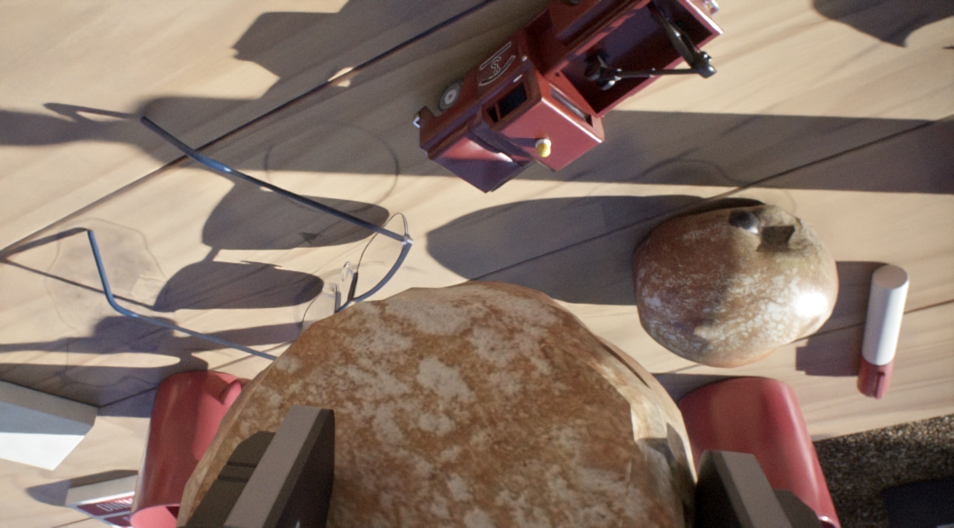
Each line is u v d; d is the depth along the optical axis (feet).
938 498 8.206
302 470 0.390
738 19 1.066
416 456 0.451
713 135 1.233
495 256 1.487
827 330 1.655
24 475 2.393
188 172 1.330
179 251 1.501
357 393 0.495
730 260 1.284
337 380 0.508
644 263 1.381
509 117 1.018
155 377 1.891
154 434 1.794
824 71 1.130
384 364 0.495
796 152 1.256
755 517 0.360
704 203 1.358
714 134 1.231
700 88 1.160
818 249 1.314
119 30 1.107
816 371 1.788
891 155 1.256
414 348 0.489
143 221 1.434
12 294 1.630
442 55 1.126
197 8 1.075
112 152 1.297
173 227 1.445
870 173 1.289
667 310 1.356
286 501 0.363
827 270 1.310
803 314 1.297
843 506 9.065
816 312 1.305
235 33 1.106
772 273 1.279
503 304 0.481
